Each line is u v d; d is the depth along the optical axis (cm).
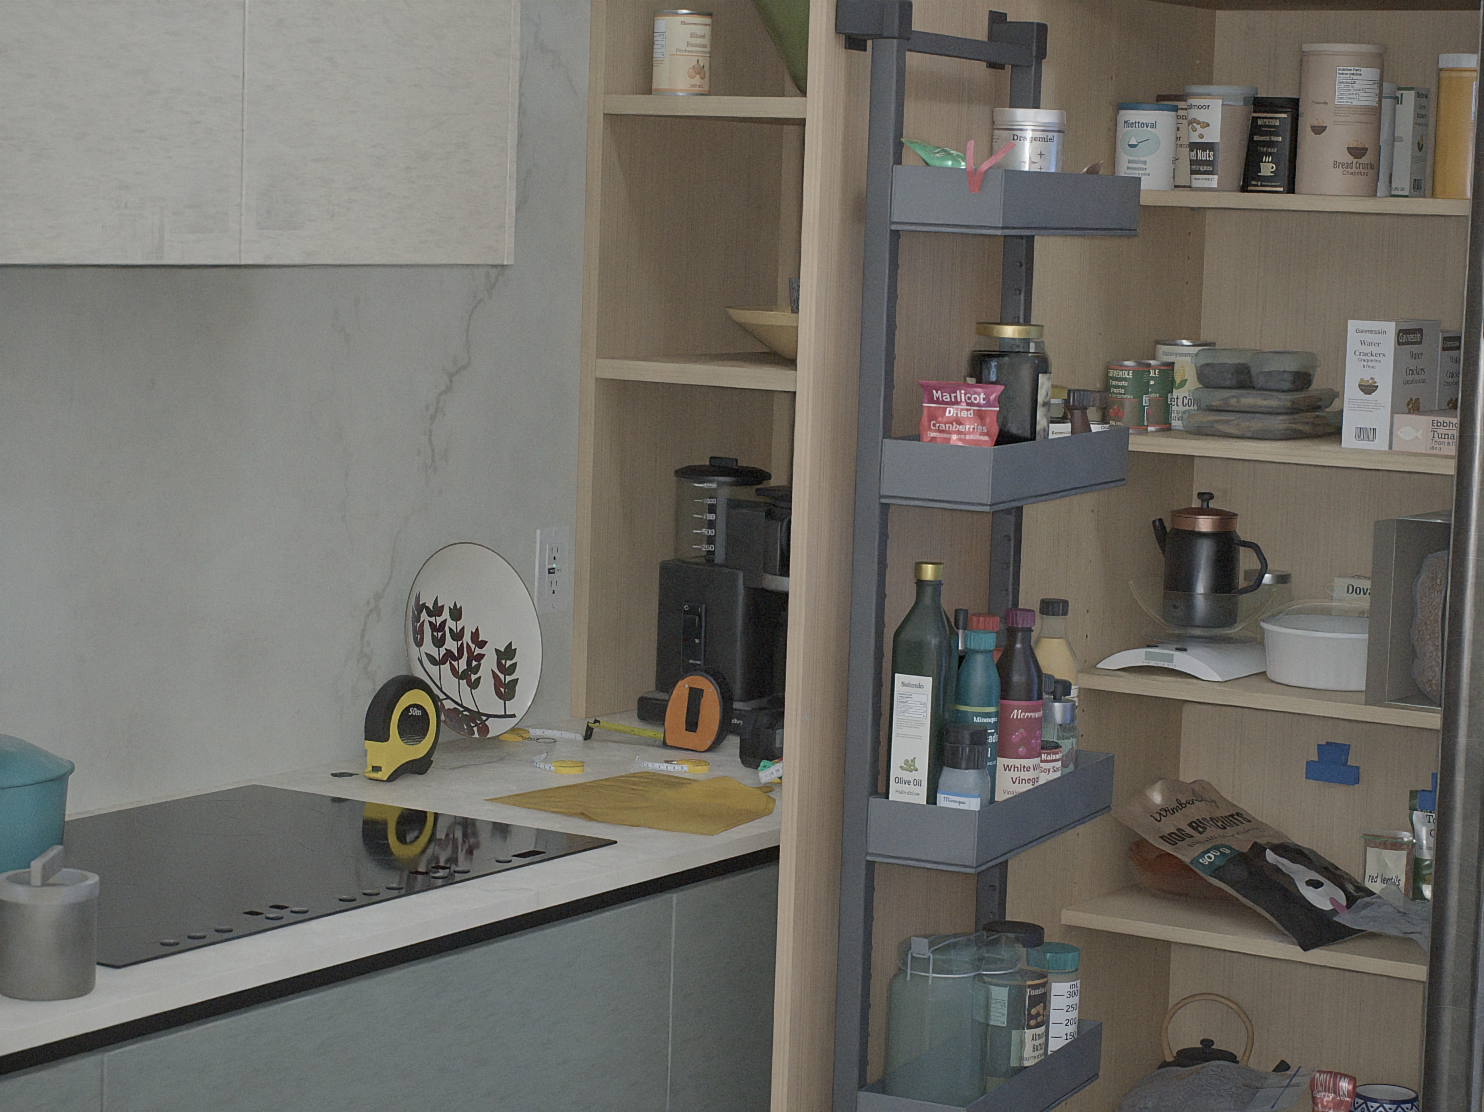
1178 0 435.6
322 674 421.3
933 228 359.7
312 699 420.0
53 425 378.0
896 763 368.4
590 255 459.8
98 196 329.2
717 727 439.9
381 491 428.0
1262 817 460.1
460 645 434.7
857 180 367.0
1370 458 412.3
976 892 409.3
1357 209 411.0
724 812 398.8
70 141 325.3
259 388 406.8
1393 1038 452.4
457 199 376.8
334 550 421.2
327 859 362.3
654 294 471.1
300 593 416.4
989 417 365.6
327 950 323.5
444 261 375.8
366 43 361.3
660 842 380.0
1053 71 417.9
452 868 359.8
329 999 326.3
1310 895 428.0
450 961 342.2
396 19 365.2
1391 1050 452.6
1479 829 390.6
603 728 446.1
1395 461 410.6
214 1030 312.5
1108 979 452.7
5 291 370.1
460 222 377.6
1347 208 411.7
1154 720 458.0
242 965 314.4
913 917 398.3
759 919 391.8
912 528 388.9
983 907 408.9
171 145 337.2
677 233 474.7
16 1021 291.2
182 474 396.6
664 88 455.9
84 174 327.3
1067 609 399.6
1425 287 442.8
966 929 414.6
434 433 436.2
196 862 358.5
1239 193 418.9
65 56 323.8
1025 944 392.2
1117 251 436.8
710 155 480.0
